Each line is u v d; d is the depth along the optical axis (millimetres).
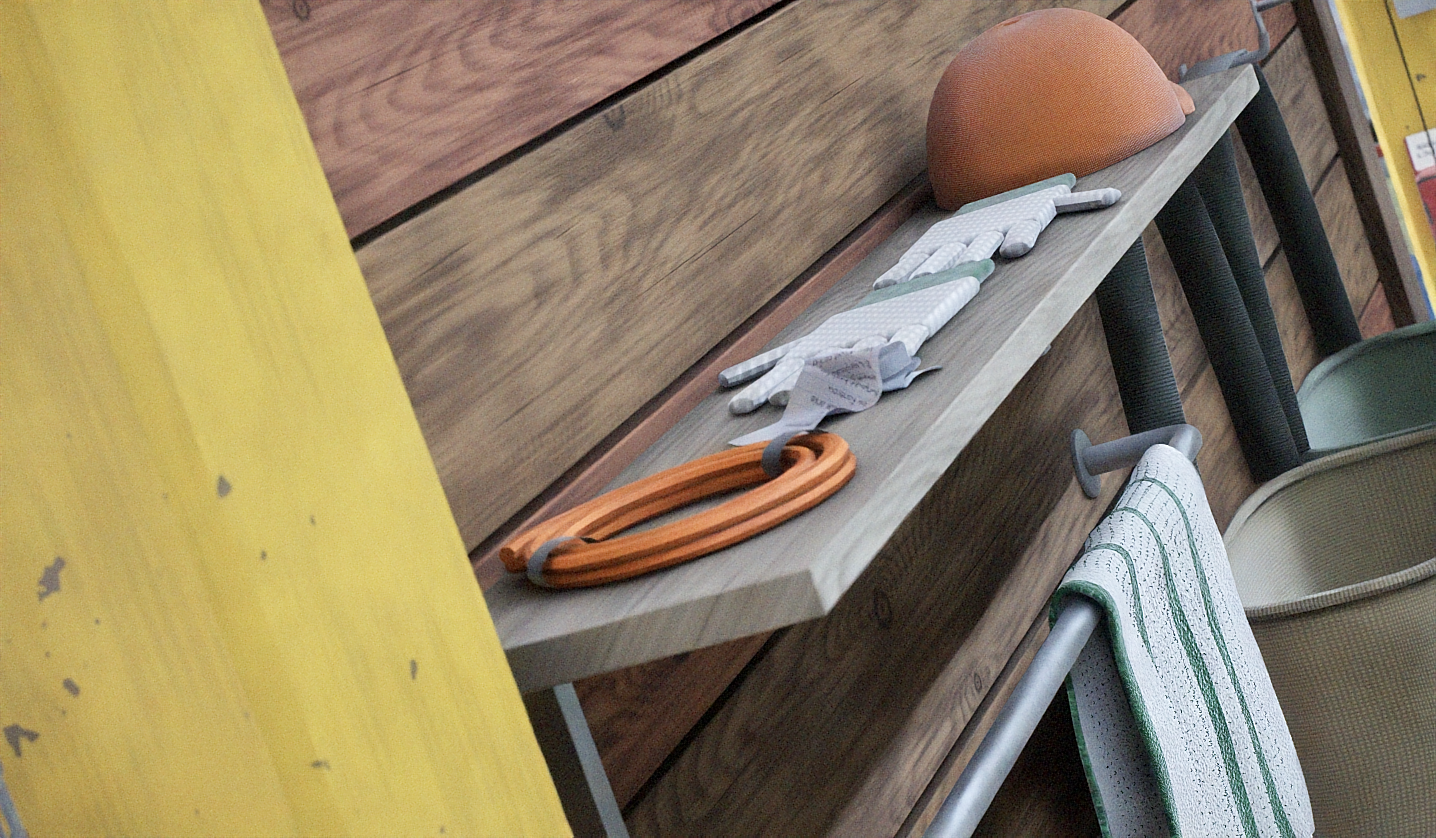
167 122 1218
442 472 1514
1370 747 2571
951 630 2099
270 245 1264
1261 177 3280
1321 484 2937
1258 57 3089
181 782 1204
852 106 2194
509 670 1353
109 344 1164
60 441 1181
